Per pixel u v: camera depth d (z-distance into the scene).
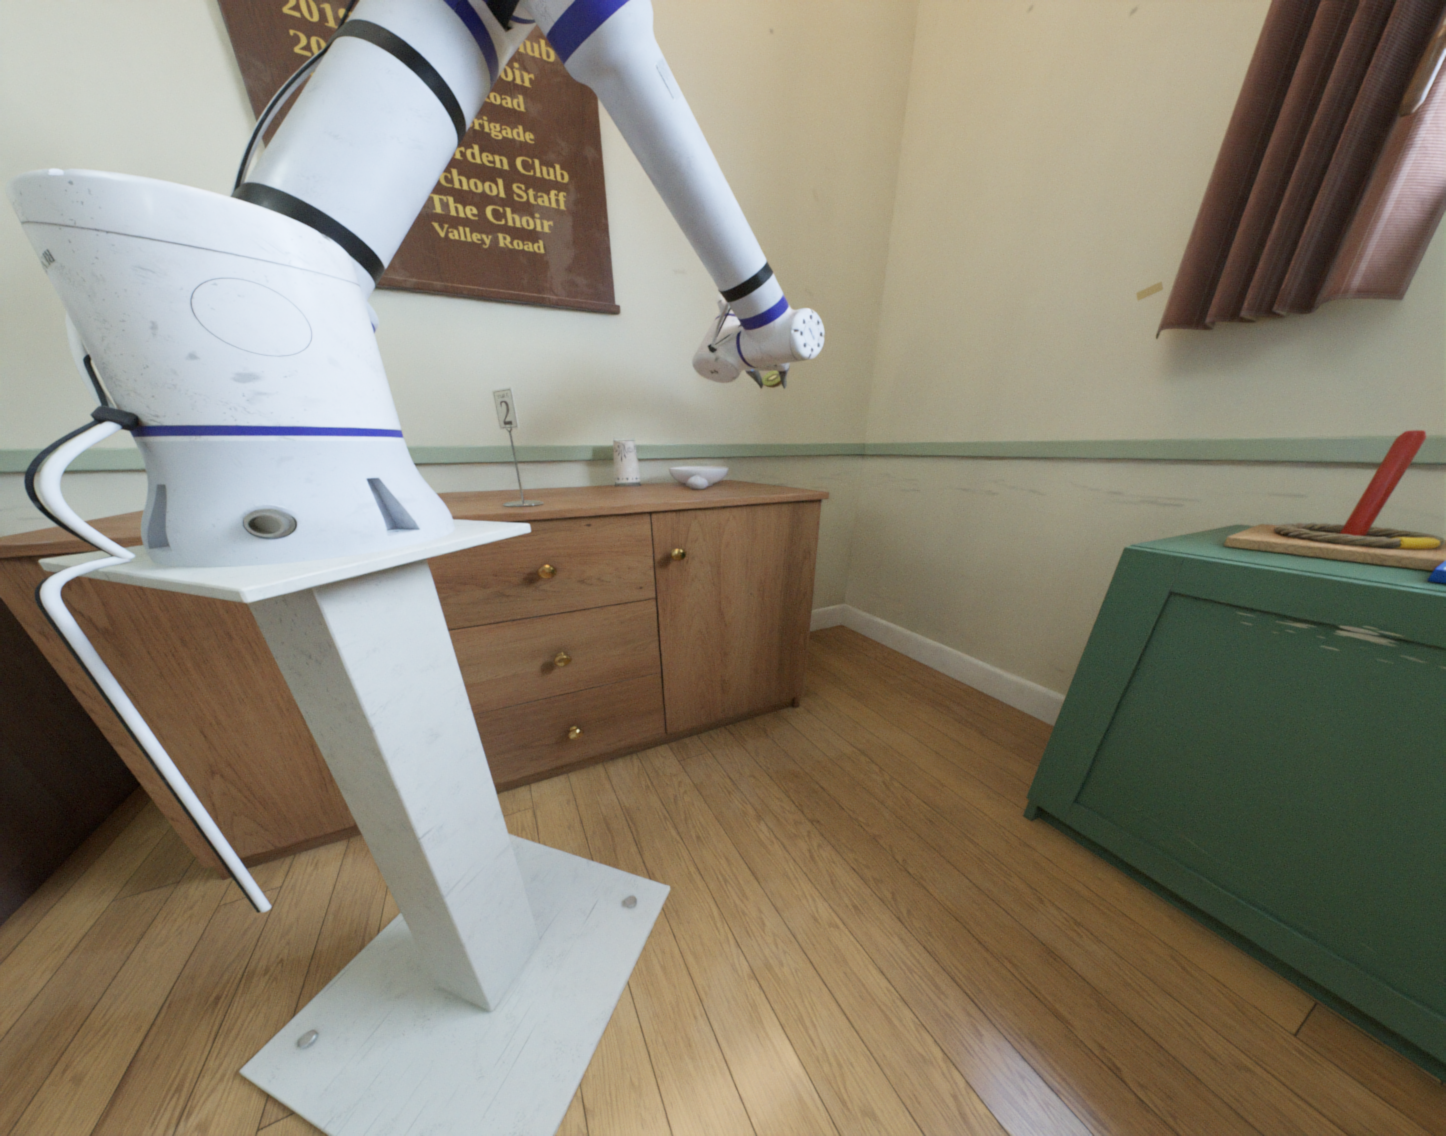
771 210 1.236
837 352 1.486
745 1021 0.616
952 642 1.509
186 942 0.722
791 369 1.437
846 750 1.161
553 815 0.964
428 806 0.478
